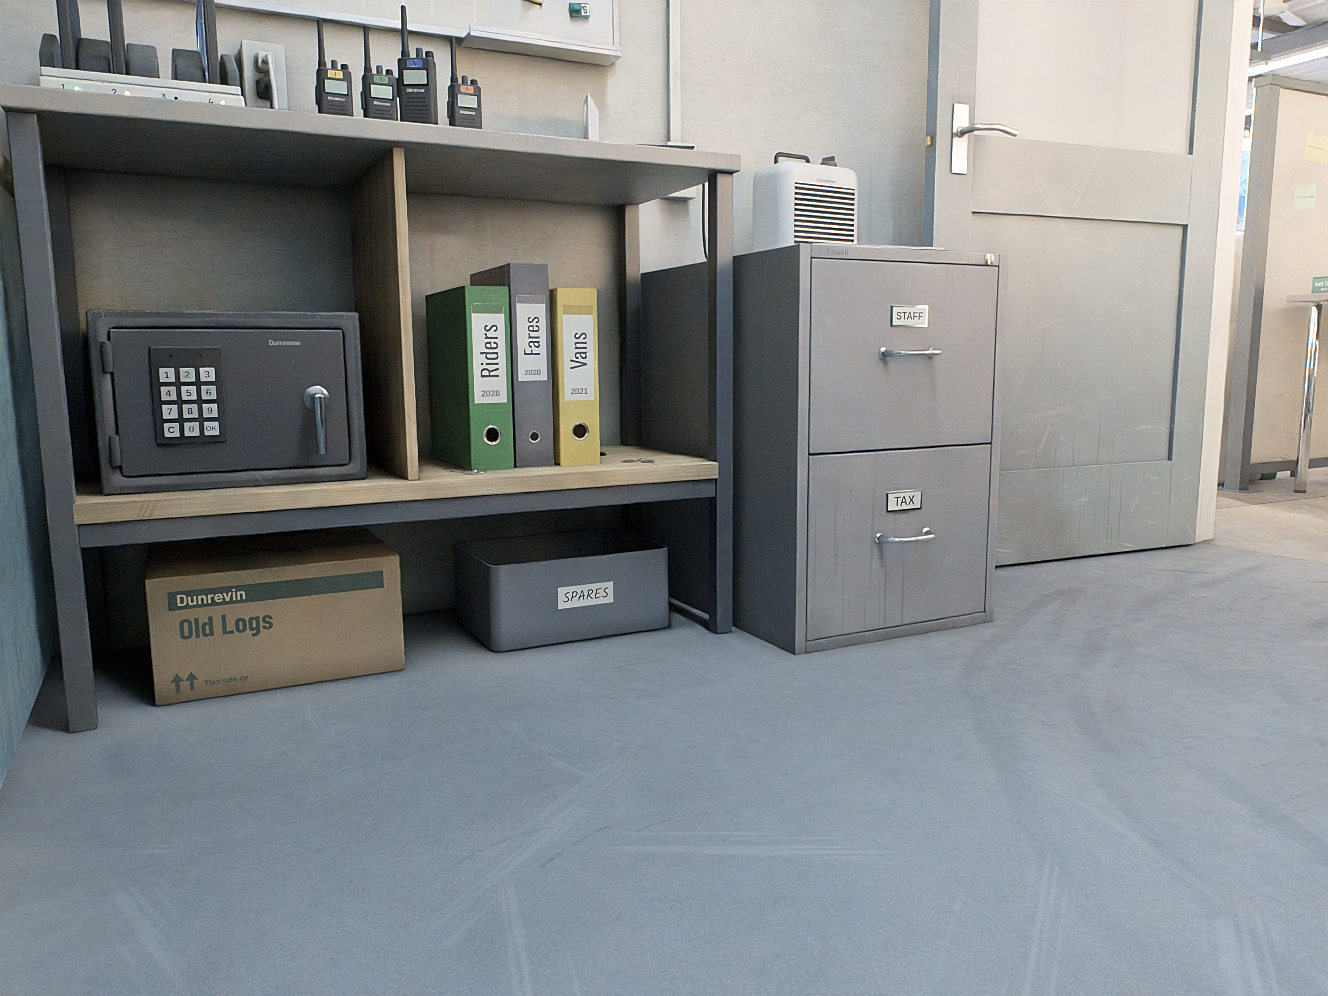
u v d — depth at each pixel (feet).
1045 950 2.854
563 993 2.680
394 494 5.121
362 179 5.723
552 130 6.726
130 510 4.581
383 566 5.355
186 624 4.948
